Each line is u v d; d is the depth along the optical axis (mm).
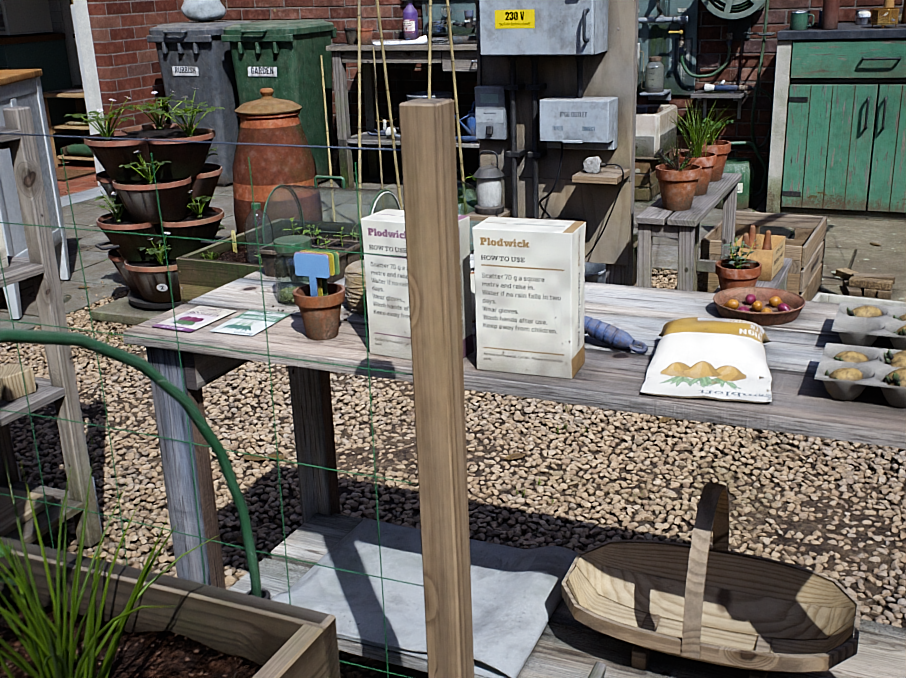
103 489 2728
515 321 1332
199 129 4054
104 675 715
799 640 1566
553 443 2886
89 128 6720
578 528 2442
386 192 3821
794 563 2272
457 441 1074
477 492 2639
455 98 4409
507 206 3346
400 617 1704
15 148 2153
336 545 1939
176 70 6505
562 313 1305
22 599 758
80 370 3560
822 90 5108
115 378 3486
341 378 3407
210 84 6432
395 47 6013
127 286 4554
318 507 2055
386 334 1423
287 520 2530
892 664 1565
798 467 2699
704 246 3771
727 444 2837
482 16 3031
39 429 3111
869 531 2397
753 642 1583
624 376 1332
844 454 2773
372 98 6607
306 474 2042
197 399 1625
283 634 795
